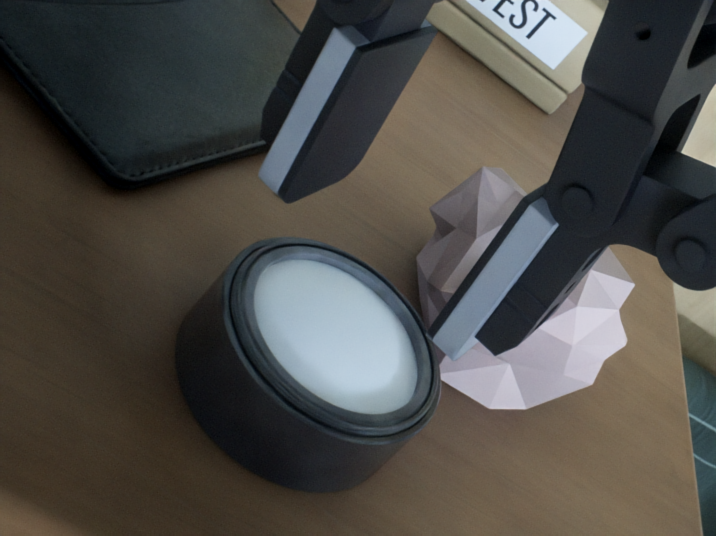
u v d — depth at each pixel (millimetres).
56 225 193
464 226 255
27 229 188
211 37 261
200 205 225
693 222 147
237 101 251
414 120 321
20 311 175
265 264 198
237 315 184
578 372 249
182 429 182
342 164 192
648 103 139
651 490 273
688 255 148
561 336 234
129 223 207
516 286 170
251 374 178
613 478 264
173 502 171
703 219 147
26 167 198
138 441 174
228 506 178
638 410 296
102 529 159
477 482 227
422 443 223
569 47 384
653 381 314
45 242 189
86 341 180
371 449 189
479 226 247
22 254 183
